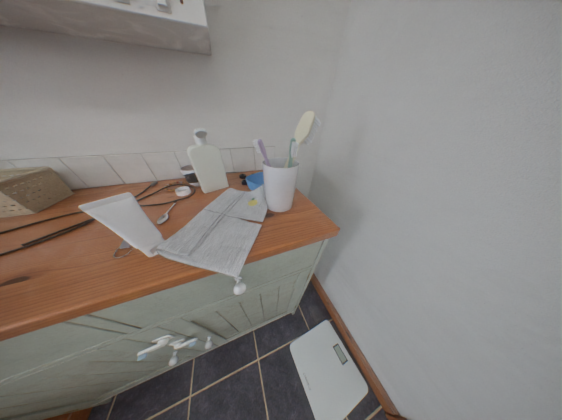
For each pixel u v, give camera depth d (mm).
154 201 366
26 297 171
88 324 211
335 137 530
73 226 277
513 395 255
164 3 209
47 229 272
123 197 170
